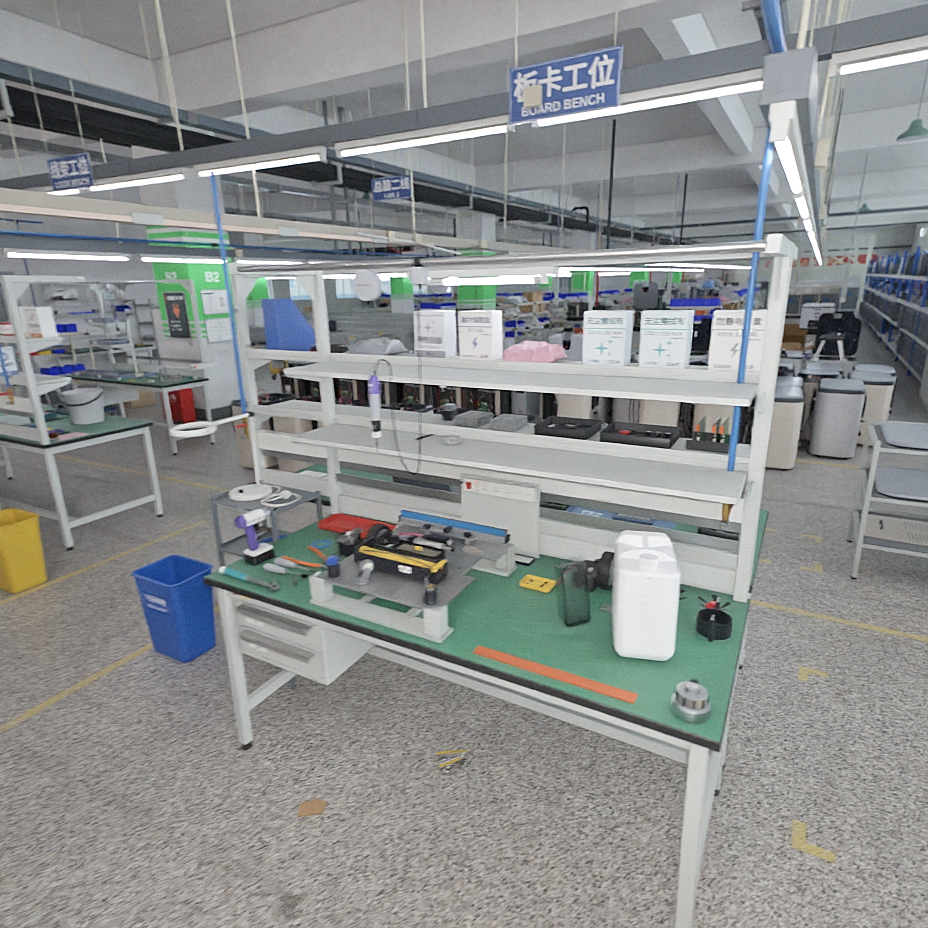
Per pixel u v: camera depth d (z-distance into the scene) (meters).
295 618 2.165
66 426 4.734
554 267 2.402
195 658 3.105
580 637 1.830
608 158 13.049
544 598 2.057
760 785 2.272
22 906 1.917
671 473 1.923
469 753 2.440
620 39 7.171
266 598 2.118
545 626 1.891
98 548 4.463
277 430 5.887
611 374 2.058
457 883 1.928
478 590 2.119
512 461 2.090
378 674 2.940
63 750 2.532
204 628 3.120
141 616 3.524
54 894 1.947
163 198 7.884
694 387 1.809
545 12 5.225
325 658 2.140
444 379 2.077
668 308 11.689
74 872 2.014
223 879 1.966
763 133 11.624
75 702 2.817
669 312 2.149
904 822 2.125
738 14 6.637
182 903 1.899
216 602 3.653
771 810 2.169
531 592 2.098
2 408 4.334
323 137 3.912
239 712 2.439
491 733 2.544
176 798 2.275
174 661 3.093
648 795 2.233
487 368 2.284
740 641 1.801
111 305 11.419
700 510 2.100
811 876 1.940
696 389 1.777
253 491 2.817
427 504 2.687
